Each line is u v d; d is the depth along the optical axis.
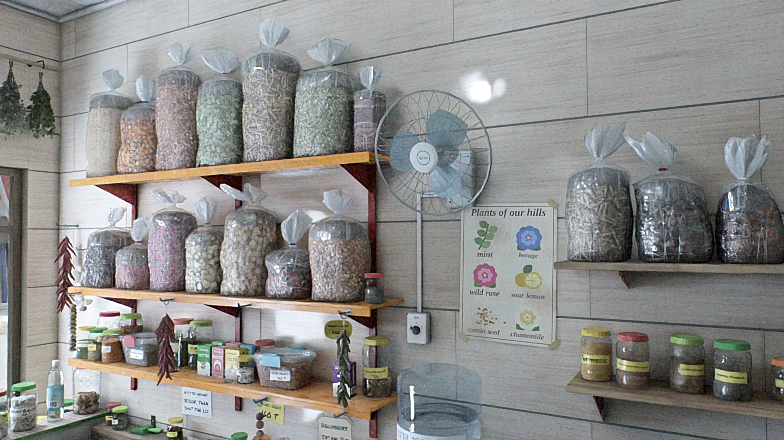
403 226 2.141
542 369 1.873
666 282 1.695
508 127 1.946
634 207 1.743
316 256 2.060
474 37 2.014
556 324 1.853
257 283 2.256
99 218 3.067
